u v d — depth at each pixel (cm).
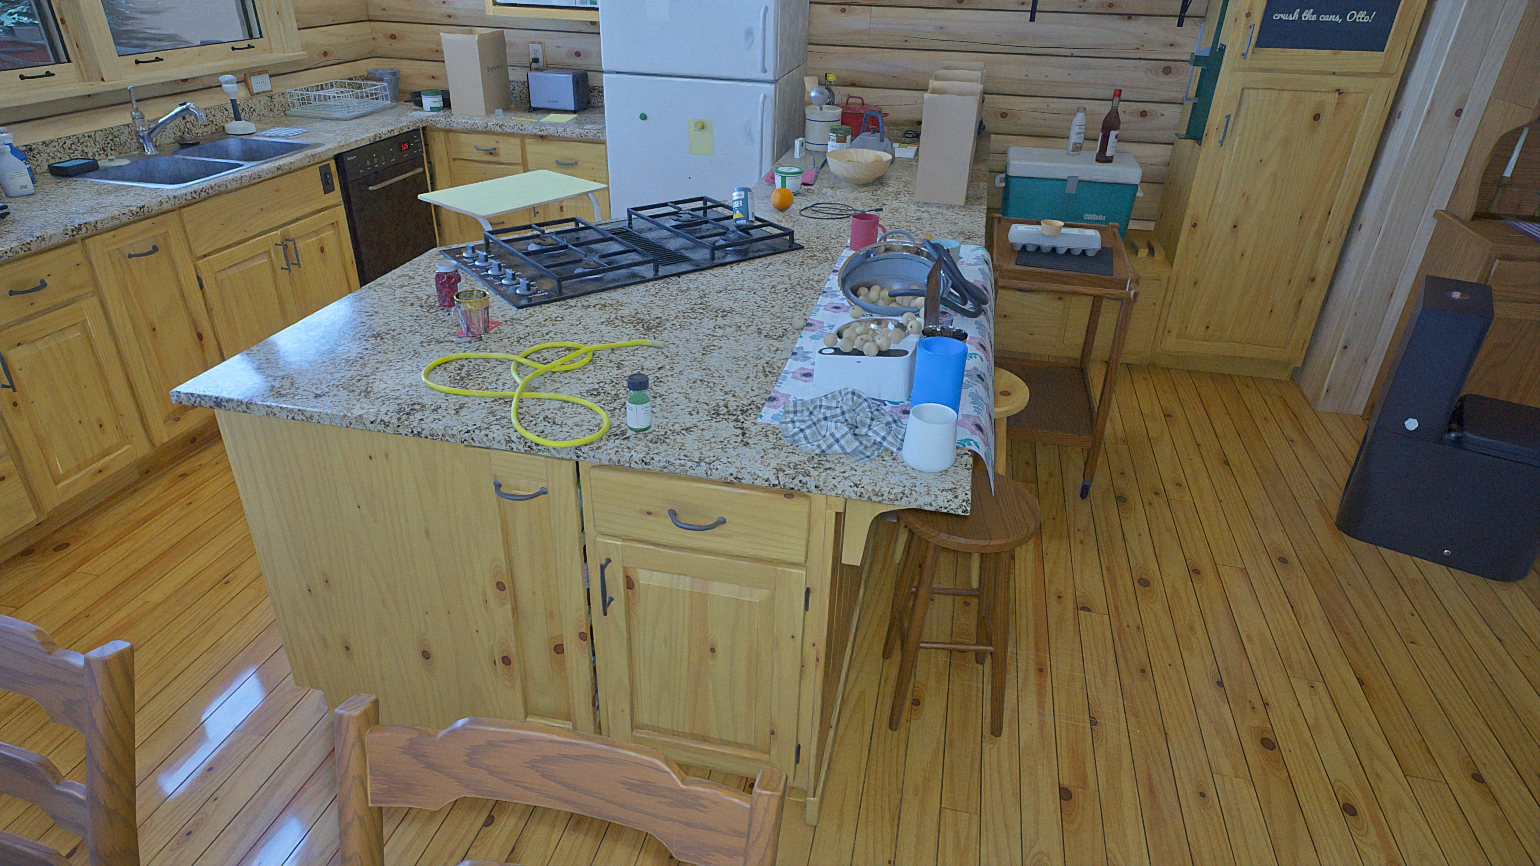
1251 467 347.2
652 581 180.8
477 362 196.9
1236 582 284.9
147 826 200.7
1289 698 241.9
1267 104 360.3
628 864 194.4
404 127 422.5
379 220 415.6
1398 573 291.2
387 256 424.7
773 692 186.6
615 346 204.5
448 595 197.6
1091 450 313.0
